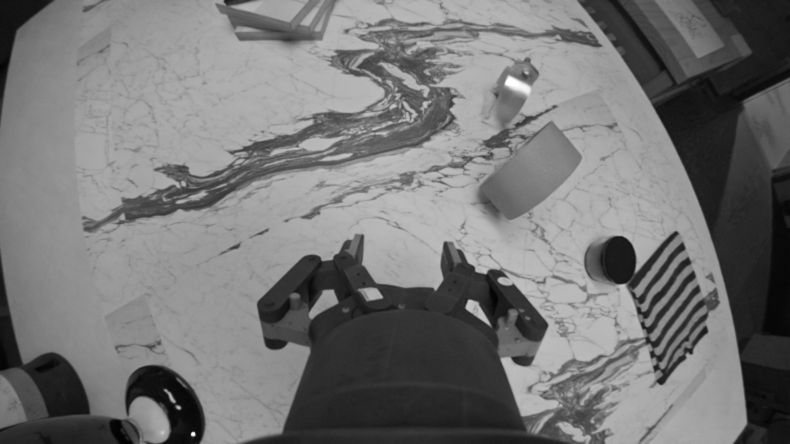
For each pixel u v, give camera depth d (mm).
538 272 342
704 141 1402
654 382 331
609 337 336
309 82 357
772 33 864
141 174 320
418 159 351
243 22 334
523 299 139
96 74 337
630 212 368
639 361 334
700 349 346
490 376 68
